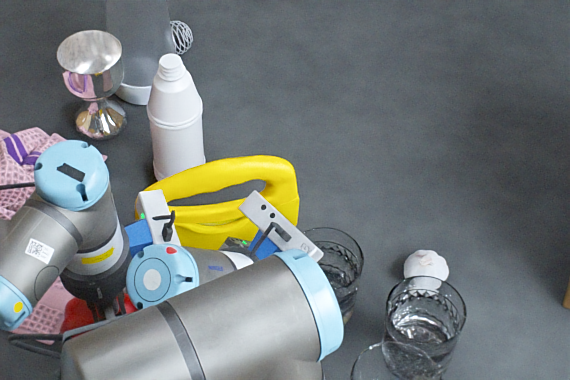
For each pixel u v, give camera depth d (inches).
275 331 24.49
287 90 55.40
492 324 45.15
